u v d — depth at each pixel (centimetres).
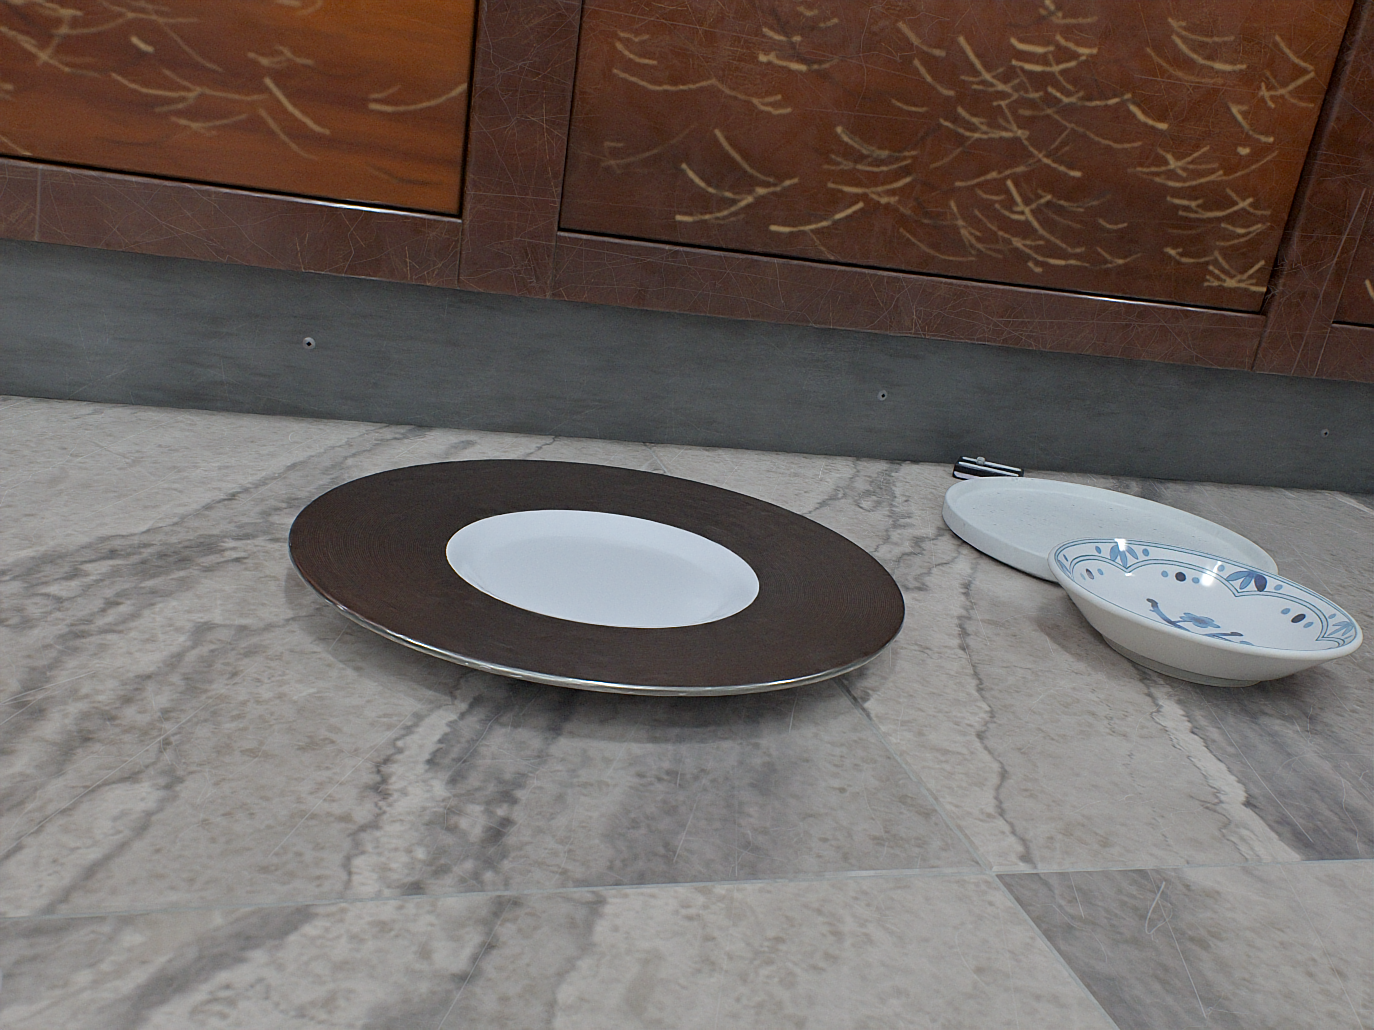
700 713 49.4
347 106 73.0
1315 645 61.6
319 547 54.1
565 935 35.2
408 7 72.1
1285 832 47.5
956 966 36.6
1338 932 41.6
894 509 81.5
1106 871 42.8
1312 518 96.4
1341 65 89.5
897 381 92.0
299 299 78.5
